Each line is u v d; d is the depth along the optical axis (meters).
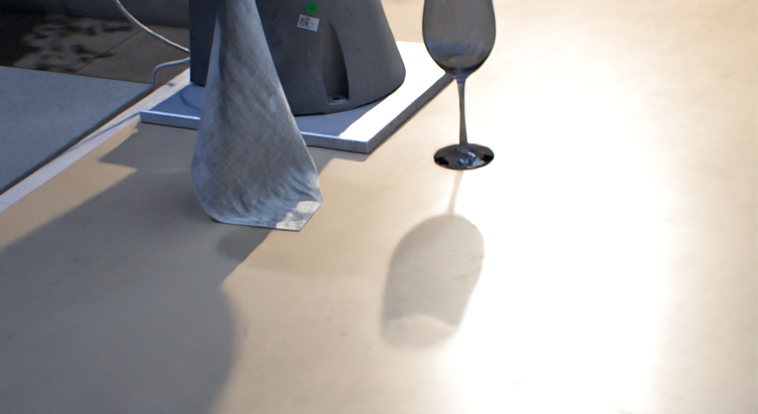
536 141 2.063
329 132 2.079
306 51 2.115
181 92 2.219
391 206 1.928
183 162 2.065
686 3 2.461
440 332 1.674
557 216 1.883
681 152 2.013
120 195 1.992
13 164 3.091
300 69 2.118
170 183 2.014
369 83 2.147
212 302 1.753
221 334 1.694
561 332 1.662
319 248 1.846
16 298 1.784
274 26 2.114
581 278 1.755
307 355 1.650
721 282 1.732
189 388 1.608
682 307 1.692
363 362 1.632
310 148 2.081
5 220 1.950
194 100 2.193
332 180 1.997
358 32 2.135
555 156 2.022
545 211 1.896
